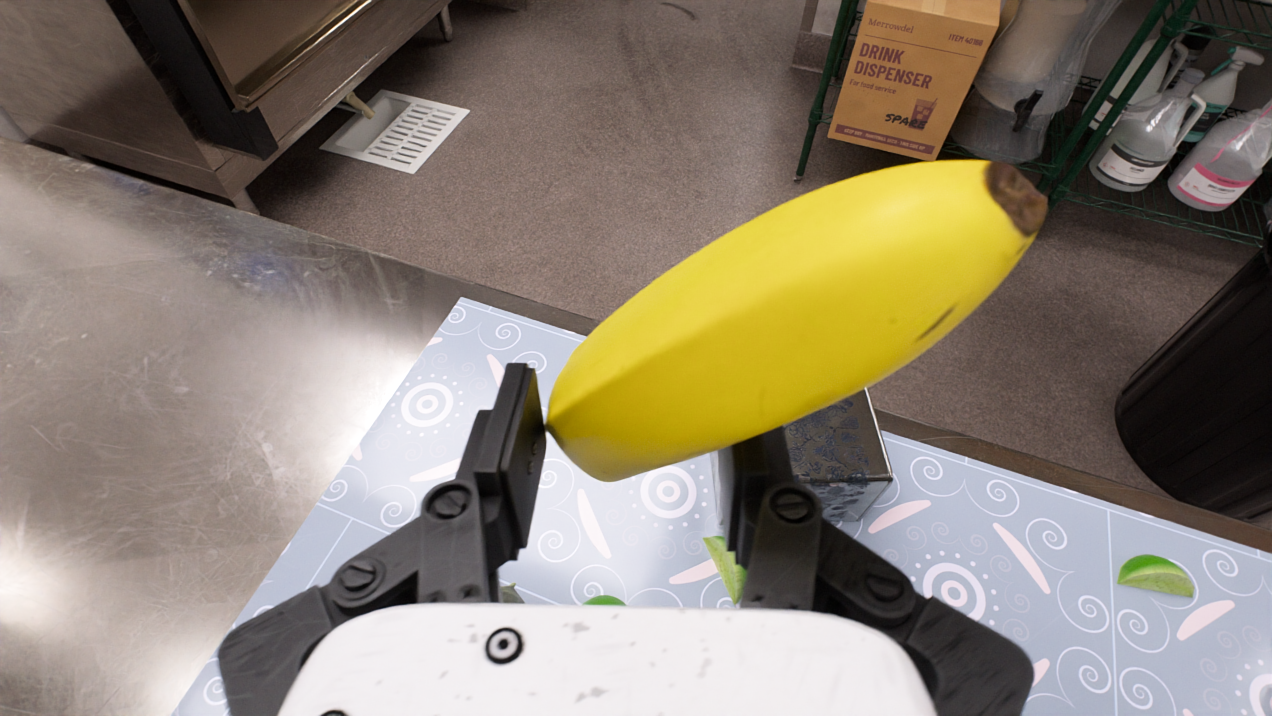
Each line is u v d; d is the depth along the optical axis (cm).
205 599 42.4
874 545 44.4
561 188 195.8
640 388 11.8
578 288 172.4
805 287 9.2
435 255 179.3
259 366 53.3
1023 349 161.3
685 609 10.5
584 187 196.1
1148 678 39.4
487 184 196.8
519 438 14.8
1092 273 176.6
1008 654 11.0
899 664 9.6
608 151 206.3
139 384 52.2
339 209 190.1
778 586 11.4
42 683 39.2
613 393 12.5
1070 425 148.6
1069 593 42.5
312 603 12.3
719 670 9.4
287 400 51.4
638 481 47.1
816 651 9.7
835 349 9.4
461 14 257.1
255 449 48.8
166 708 38.6
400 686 9.4
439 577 11.8
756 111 219.4
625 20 254.6
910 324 8.9
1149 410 136.9
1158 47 135.8
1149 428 137.5
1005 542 44.5
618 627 10.1
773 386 10.2
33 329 55.4
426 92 225.2
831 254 8.9
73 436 49.4
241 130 149.9
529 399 15.9
